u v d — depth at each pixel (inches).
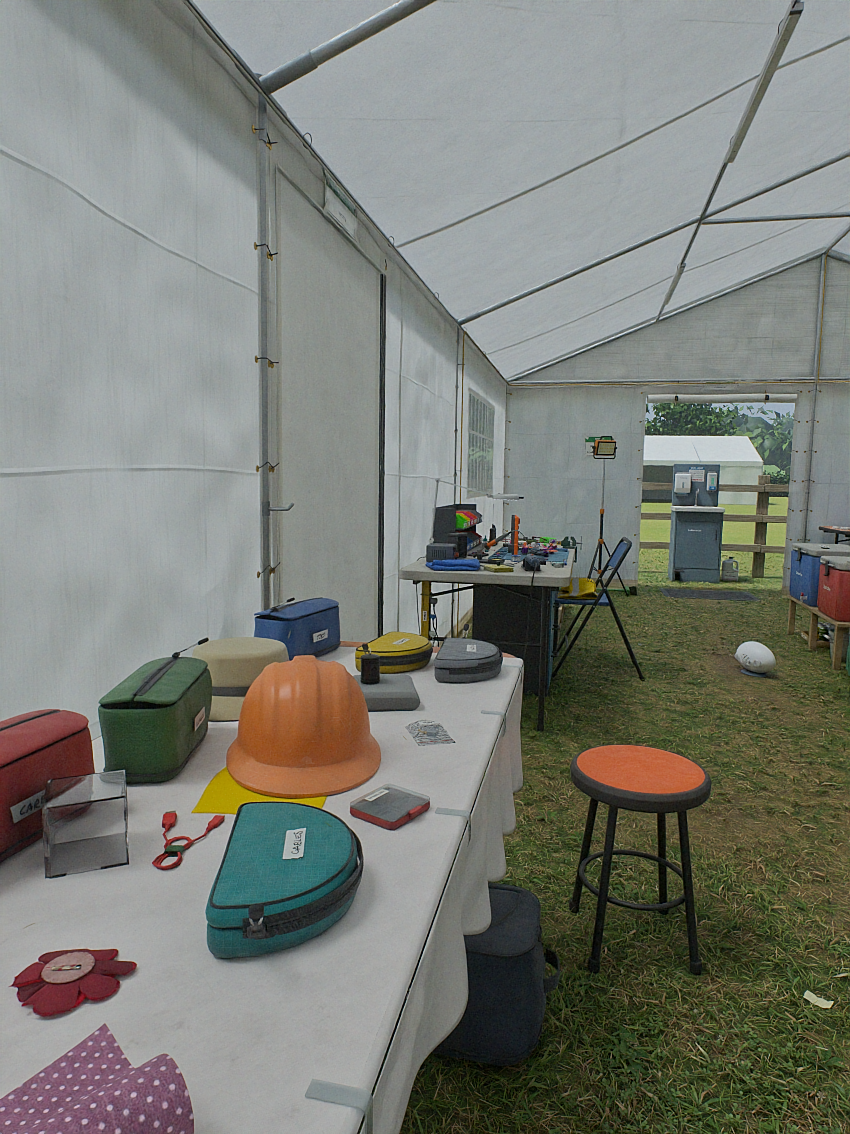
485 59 87.60
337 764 39.49
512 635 154.37
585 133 114.30
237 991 23.28
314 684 39.99
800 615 253.47
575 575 307.75
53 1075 19.90
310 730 38.80
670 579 338.68
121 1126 16.44
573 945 72.07
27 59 45.19
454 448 192.96
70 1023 21.81
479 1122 51.41
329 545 101.72
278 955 25.05
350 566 111.25
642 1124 51.18
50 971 23.21
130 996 22.98
